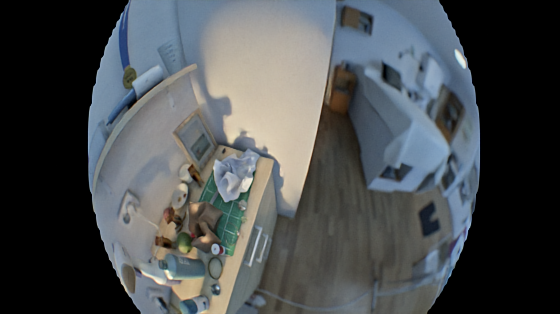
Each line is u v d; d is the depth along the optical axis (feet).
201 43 0.822
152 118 0.730
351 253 2.574
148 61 0.456
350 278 2.051
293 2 0.525
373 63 5.456
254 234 1.248
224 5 0.563
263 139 1.538
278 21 0.647
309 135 1.289
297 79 0.937
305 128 1.246
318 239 3.029
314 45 0.712
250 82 1.063
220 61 0.956
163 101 0.850
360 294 1.596
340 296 1.742
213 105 1.385
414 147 2.019
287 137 1.401
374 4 2.849
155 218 0.752
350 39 5.176
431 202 2.573
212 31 0.736
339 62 6.128
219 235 0.932
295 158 1.598
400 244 2.174
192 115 1.228
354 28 4.197
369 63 5.599
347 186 4.210
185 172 1.213
